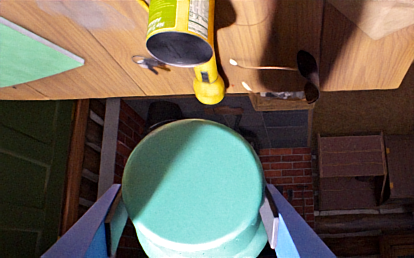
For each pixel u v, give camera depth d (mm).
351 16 546
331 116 2856
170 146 137
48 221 1751
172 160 137
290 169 3501
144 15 521
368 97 2561
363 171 3153
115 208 129
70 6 494
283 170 3488
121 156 2329
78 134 2002
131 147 2481
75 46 580
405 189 3199
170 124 140
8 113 1572
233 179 141
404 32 598
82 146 2037
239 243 193
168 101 2446
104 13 510
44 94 729
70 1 485
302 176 3489
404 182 3214
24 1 490
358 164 3166
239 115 2700
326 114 2812
